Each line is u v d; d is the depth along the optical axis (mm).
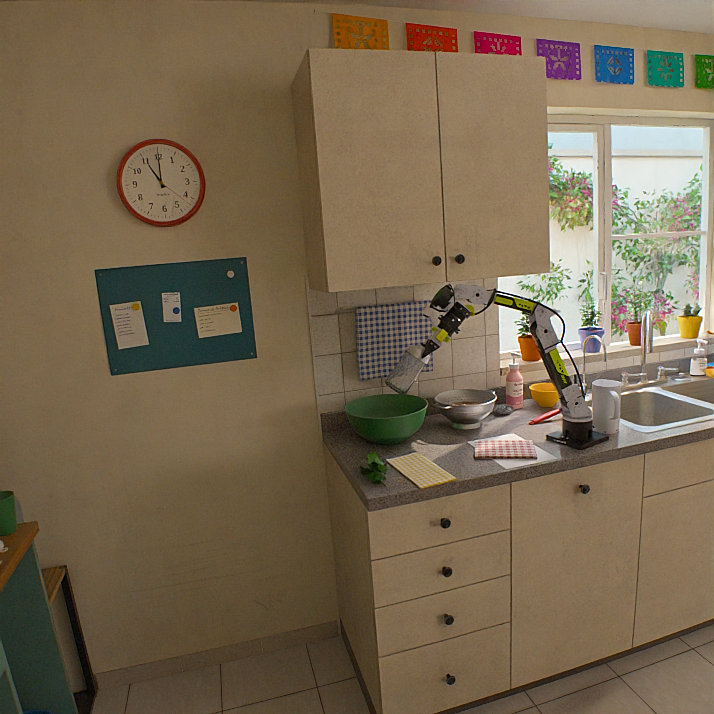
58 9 1546
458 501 1517
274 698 1864
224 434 1909
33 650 1470
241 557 2005
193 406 1862
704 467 1761
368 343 1929
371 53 1500
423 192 1611
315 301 1910
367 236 1589
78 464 1791
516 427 1874
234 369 1879
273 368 1915
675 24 2059
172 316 1787
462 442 1772
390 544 1482
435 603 1558
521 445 1672
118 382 1782
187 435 1874
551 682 1834
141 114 1661
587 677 1838
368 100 1521
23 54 1542
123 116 1648
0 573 1174
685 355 2412
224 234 1792
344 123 1514
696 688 1732
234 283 1823
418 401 1905
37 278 1661
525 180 1694
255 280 1846
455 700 1646
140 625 1945
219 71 1700
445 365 2090
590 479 1633
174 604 1966
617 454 1618
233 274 1807
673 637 1970
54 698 1510
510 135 1655
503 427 1885
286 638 2107
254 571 2029
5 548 1282
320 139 1504
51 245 1656
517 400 2073
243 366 1885
